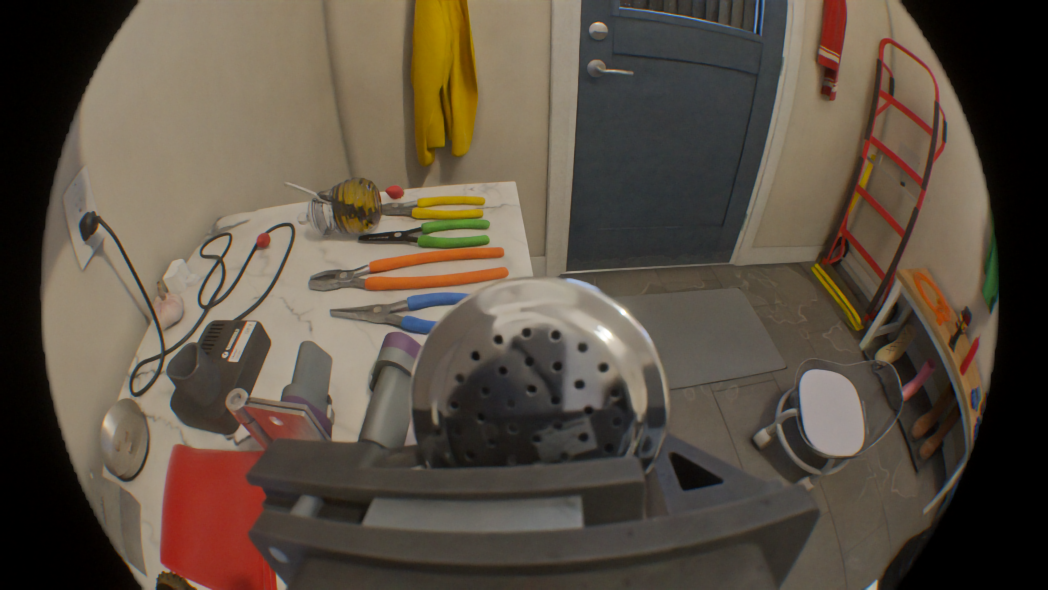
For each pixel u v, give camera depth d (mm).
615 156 1538
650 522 56
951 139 810
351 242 543
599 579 51
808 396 1087
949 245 1030
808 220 1799
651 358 97
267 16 683
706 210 1738
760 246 1892
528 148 1478
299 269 501
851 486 1010
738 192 1669
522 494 69
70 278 227
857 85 1261
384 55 1182
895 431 1124
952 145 818
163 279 442
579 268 1887
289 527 60
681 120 1444
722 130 1474
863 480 1011
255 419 229
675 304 1730
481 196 626
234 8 530
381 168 1466
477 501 70
